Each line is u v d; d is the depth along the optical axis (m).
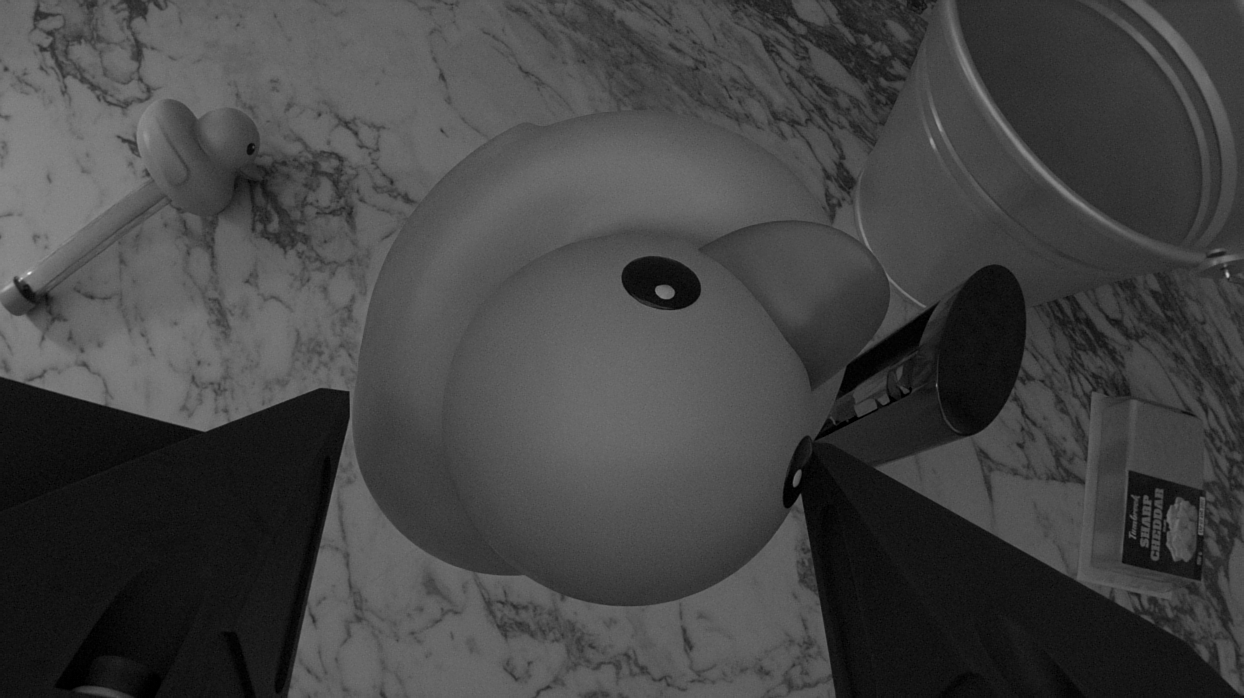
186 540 0.070
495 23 0.638
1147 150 0.542
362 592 0.498
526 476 0.083
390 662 0.488
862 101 0.664
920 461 0.575
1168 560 0.535
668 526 0.083
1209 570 0.580
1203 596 0.572
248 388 0.526
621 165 0.111
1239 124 0.470
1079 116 0.587
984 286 0.372
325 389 0.107
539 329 0.086
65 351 0.515
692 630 0.519
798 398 0.091
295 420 0.097
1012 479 0.580
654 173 0.111
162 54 0.592
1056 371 0.613
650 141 0.112
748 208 0.111
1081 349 0.622
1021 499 0.577
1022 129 0.630
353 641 0.488
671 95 0.639
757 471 0.085
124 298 0.532
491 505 0.088
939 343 0.361
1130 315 0.639
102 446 0.095
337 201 0.575
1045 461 0.588
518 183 0.112
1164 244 0.371
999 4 0.532
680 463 0.081
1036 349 0.616
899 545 0.094
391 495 0.120
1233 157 0.471
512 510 0.086
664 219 0.110
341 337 0.546
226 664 0.062
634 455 0.081
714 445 0.082
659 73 0.644
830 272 0.093
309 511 0.089
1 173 0.545
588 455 0.081
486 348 0.089
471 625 0.501
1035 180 0.378
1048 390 0.607
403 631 0.494
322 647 0.484
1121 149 0.564
